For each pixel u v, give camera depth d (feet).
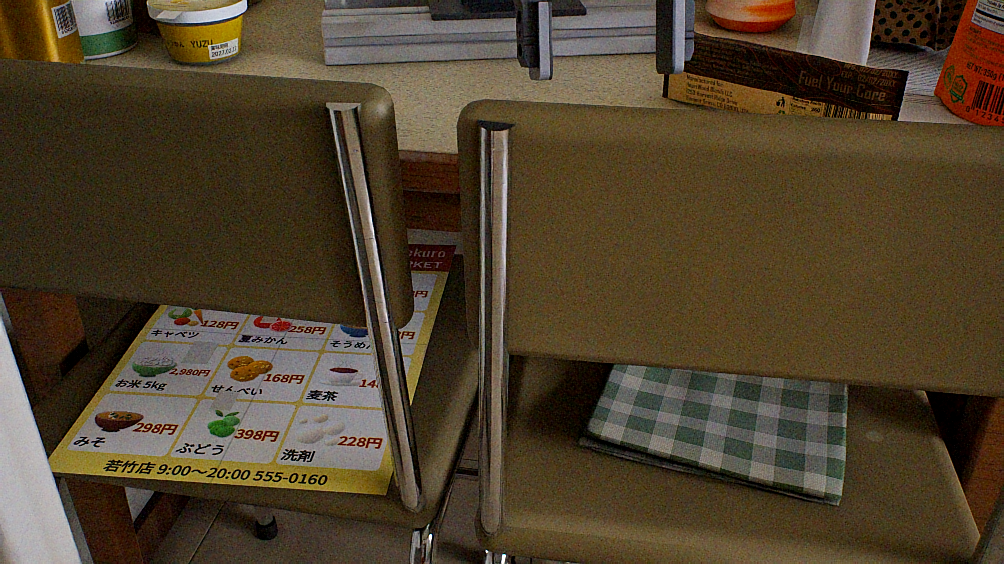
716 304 1.781
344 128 1.701
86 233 2.014
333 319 2.035
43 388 3.002
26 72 1.818
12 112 1.852
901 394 2.733
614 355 1.898
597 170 1.641
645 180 1.639
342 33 2.732
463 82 2.654
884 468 2.464
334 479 2.424
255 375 2.794
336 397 2.706
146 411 2.653
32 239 2.056
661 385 2.717
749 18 3.011
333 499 2.427
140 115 1.798
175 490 2.525
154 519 4.304
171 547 4.374
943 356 1.777
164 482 2.509
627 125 1.598
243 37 3.026
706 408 2.621
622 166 1.629
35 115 1.846
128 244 2.011
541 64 1.521
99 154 1.875
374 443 2.541
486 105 1.643
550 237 1.743
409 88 2.611
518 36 1.546
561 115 1.618
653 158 1.610
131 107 1.790
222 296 2.052
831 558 2.219
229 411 2.653
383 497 2.403
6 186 1.976
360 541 4.406
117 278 2.080
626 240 1.722
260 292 2.023
